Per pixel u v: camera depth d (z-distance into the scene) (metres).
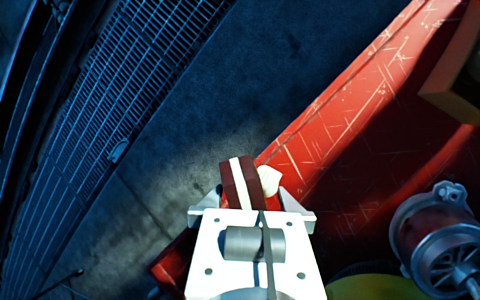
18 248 2.310
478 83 0.256
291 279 0.156
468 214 0.239
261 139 1.174
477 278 0.206
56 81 1.599
